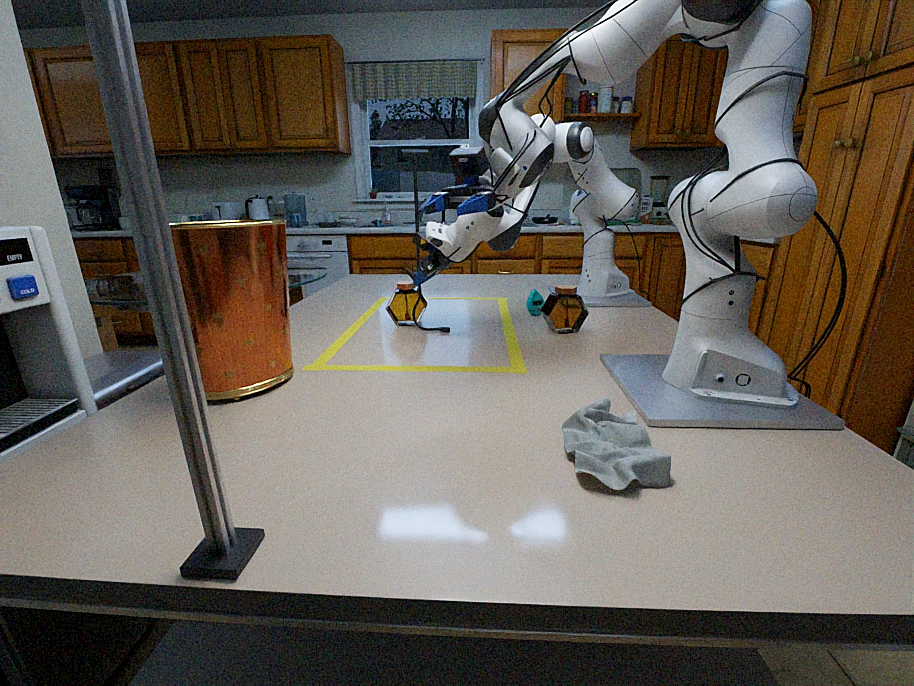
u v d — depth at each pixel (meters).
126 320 3.299
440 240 1.089
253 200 3.209
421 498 0.535
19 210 1.137
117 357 1.284
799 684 0.978
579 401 0.791
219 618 0.437
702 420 0.689
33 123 1.169
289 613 0.414
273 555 0.449
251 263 0.746
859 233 1.634
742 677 0.787
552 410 0.758
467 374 0.921
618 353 1.038
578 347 1.084
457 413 0.751
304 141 3.129
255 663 0.823
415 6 3.041
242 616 0.435
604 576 0.420
